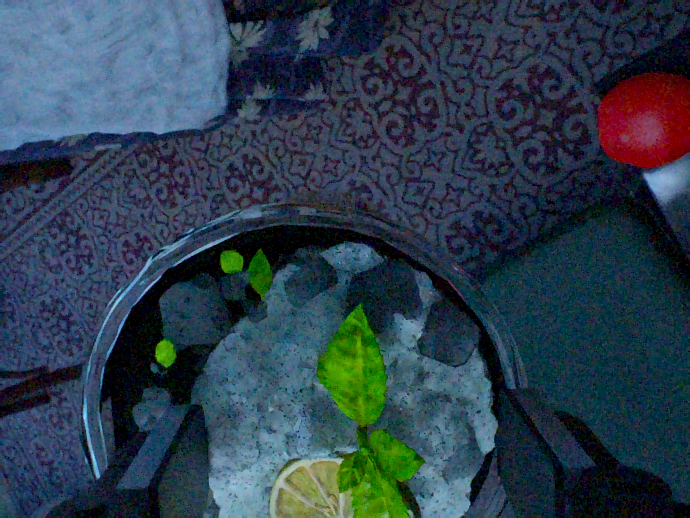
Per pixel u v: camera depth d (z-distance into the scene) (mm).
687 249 514
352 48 990
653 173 511
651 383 728
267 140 1381
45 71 676
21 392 1507
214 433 150
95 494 106
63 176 1660
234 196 1460
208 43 766
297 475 147
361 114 1266
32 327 1918
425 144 1221
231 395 143
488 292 792
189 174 1503
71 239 1745
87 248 1726
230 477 155
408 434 143
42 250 1810
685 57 483
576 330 750
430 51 1173
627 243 706
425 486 153
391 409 145
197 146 1472
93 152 1625
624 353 733
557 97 1096
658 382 725
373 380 129
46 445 2035
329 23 913
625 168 1076
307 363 140
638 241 702
